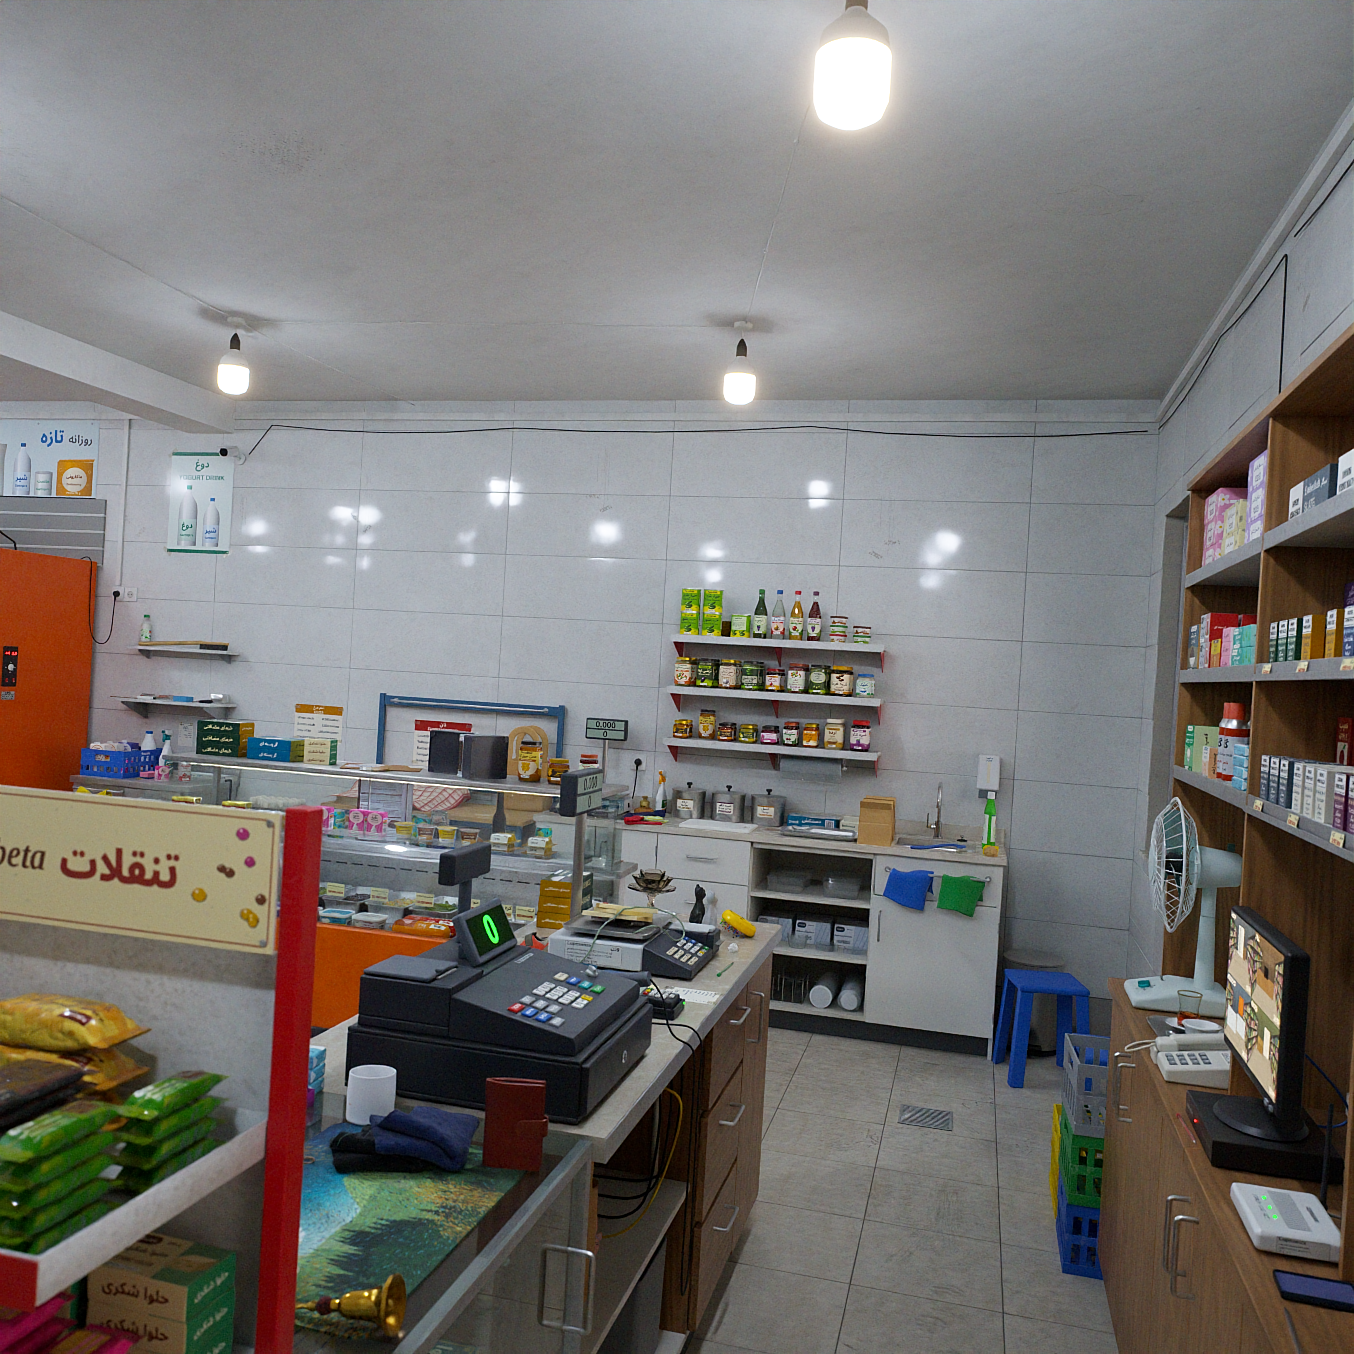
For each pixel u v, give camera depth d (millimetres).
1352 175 2668
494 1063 1934
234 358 5054
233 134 3249
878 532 5876
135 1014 1145
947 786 5780
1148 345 4704
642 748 6178
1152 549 5527
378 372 5920
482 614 6418
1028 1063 5197
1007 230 3608
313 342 5412
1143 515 5562
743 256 3967
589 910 3120
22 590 6475
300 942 1077
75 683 6895
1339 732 2275
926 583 5814
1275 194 3242
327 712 6651
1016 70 2671
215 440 6857
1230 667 2581
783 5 2467
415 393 6349
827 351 5062
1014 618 5706
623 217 3684
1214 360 4238
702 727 5978
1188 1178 2092
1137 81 2688
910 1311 3090
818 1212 3631
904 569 5842
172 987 1134
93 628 7058
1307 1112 2149
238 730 4625
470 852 2311
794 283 4210
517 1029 1940
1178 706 3224
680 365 5439
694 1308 2738
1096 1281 3306
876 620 5875
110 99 3080
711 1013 2592
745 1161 3267
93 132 3289
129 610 6995
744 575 6048
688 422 6132
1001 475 5728
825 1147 4137
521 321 4881
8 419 7231
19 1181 862
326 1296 1312
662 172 3333
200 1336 1040
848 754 5663
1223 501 2989
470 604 6437
